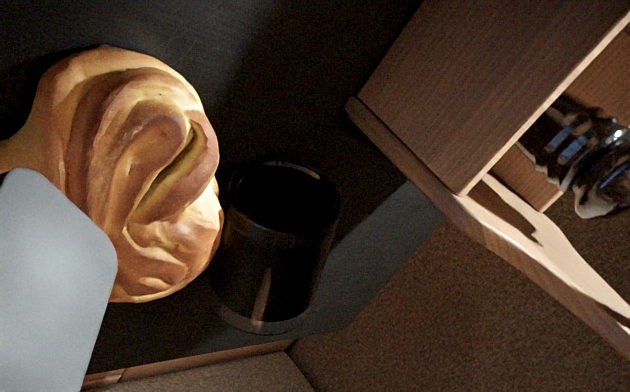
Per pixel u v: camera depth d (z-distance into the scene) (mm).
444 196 335
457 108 332
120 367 483
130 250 297
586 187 347
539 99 304
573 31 294
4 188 75
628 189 337
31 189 79
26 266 76
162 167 272
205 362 1304
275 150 376
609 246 979
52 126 246
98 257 88
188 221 310
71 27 246
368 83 370
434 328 1199
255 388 1302
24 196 77
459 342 1163
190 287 447
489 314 1119
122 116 251
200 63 293
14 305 73
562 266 352
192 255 325
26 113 264
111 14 251
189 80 297
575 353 1022
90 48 257
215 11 276
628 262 963
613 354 985
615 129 346
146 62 262
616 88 404
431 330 1204
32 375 73
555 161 359
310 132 382
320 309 625
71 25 246
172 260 321
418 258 1217
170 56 281
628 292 965
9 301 72
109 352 456
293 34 312
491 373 1123
